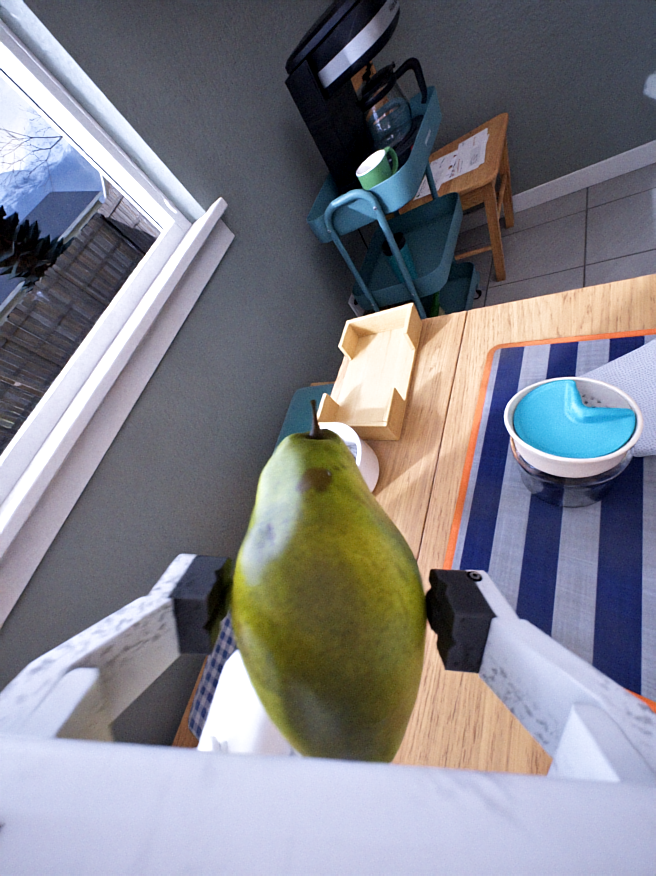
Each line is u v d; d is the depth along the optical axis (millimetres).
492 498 290
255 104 822
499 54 1043
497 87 1113
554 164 1255
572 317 329
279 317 927
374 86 728
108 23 560
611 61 983
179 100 666
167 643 69
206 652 73
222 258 766
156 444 661
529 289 1214
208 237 721
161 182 690
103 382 539
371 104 756
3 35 506
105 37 557
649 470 236
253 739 257
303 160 977
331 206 771
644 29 913
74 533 555
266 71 846
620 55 968
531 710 60
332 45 657
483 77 1102
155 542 669
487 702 232
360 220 800
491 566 266
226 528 812
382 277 1140
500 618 66
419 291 947
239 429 830
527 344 341
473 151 1108
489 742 222
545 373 315
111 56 566
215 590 74
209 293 742
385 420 357
